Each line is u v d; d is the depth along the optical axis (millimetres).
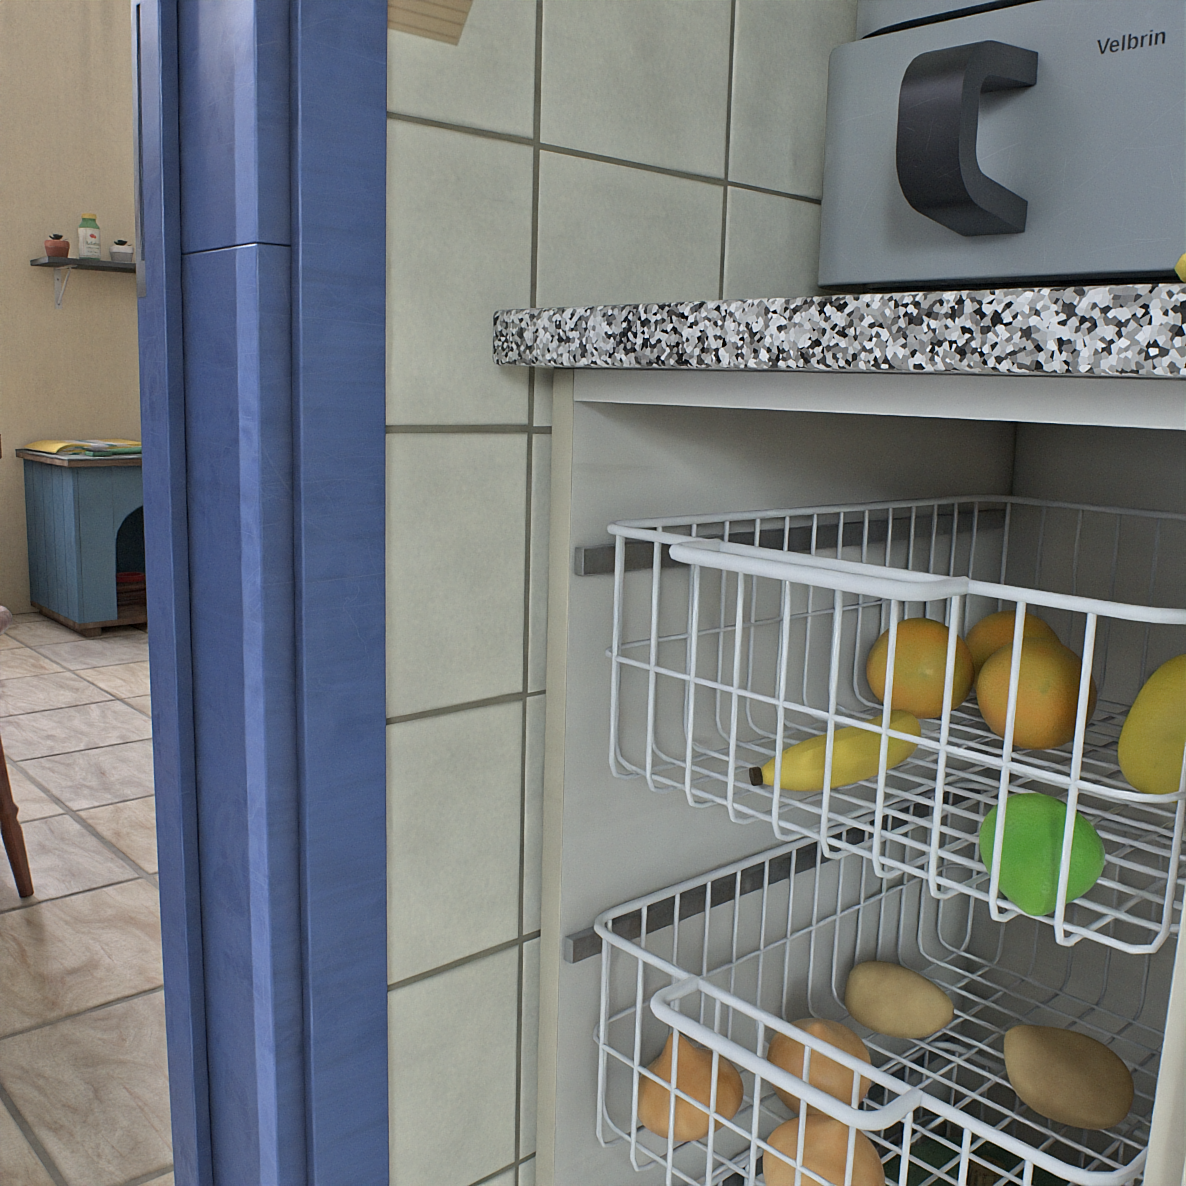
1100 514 950
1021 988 1042
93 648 3646
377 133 592
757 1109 617
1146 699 662
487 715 708
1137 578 932
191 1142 721
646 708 741
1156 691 657
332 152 577
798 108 814
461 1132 744
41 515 3939
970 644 853
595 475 683
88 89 4022
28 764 2546
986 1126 515
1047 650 737
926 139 580
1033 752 1014
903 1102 531
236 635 625
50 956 1709
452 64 625
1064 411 453
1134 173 575
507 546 699
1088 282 631
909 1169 903
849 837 903
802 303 489
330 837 636
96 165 4080
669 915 774
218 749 656
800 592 829
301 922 641
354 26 575
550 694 703
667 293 756
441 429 658
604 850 734
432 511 660
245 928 653
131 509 3817
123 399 4268
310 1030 646
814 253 848
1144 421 430
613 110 704
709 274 780
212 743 662
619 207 719
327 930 643
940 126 574
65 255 3936
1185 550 902
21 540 4102
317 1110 656
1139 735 658
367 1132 682
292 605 611
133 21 653
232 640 629
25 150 3918
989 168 631
